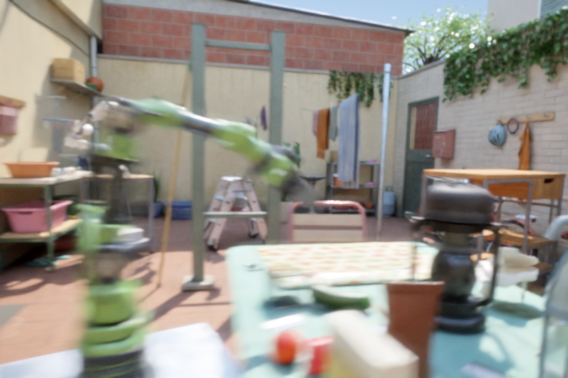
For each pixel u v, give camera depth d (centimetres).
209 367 87.4
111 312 68.7
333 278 106.1
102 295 68.1
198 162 299.8
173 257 394.4
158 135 620.8
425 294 57.4
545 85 385.7
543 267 304.7
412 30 697.2
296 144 668.4
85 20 525.2
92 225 68.7
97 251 67.8
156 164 625.3
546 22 378.2
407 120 659.8
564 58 365.0
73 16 497.4
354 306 87.7
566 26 363.1
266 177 73.7
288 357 64.9
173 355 92.0
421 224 85.9
